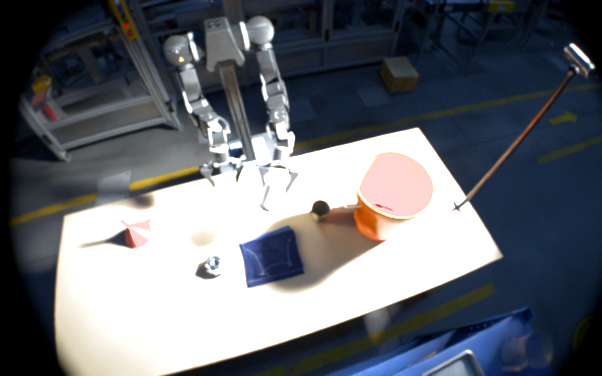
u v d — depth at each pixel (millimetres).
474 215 1107
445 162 2174
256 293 929
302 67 2607
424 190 904
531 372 634
